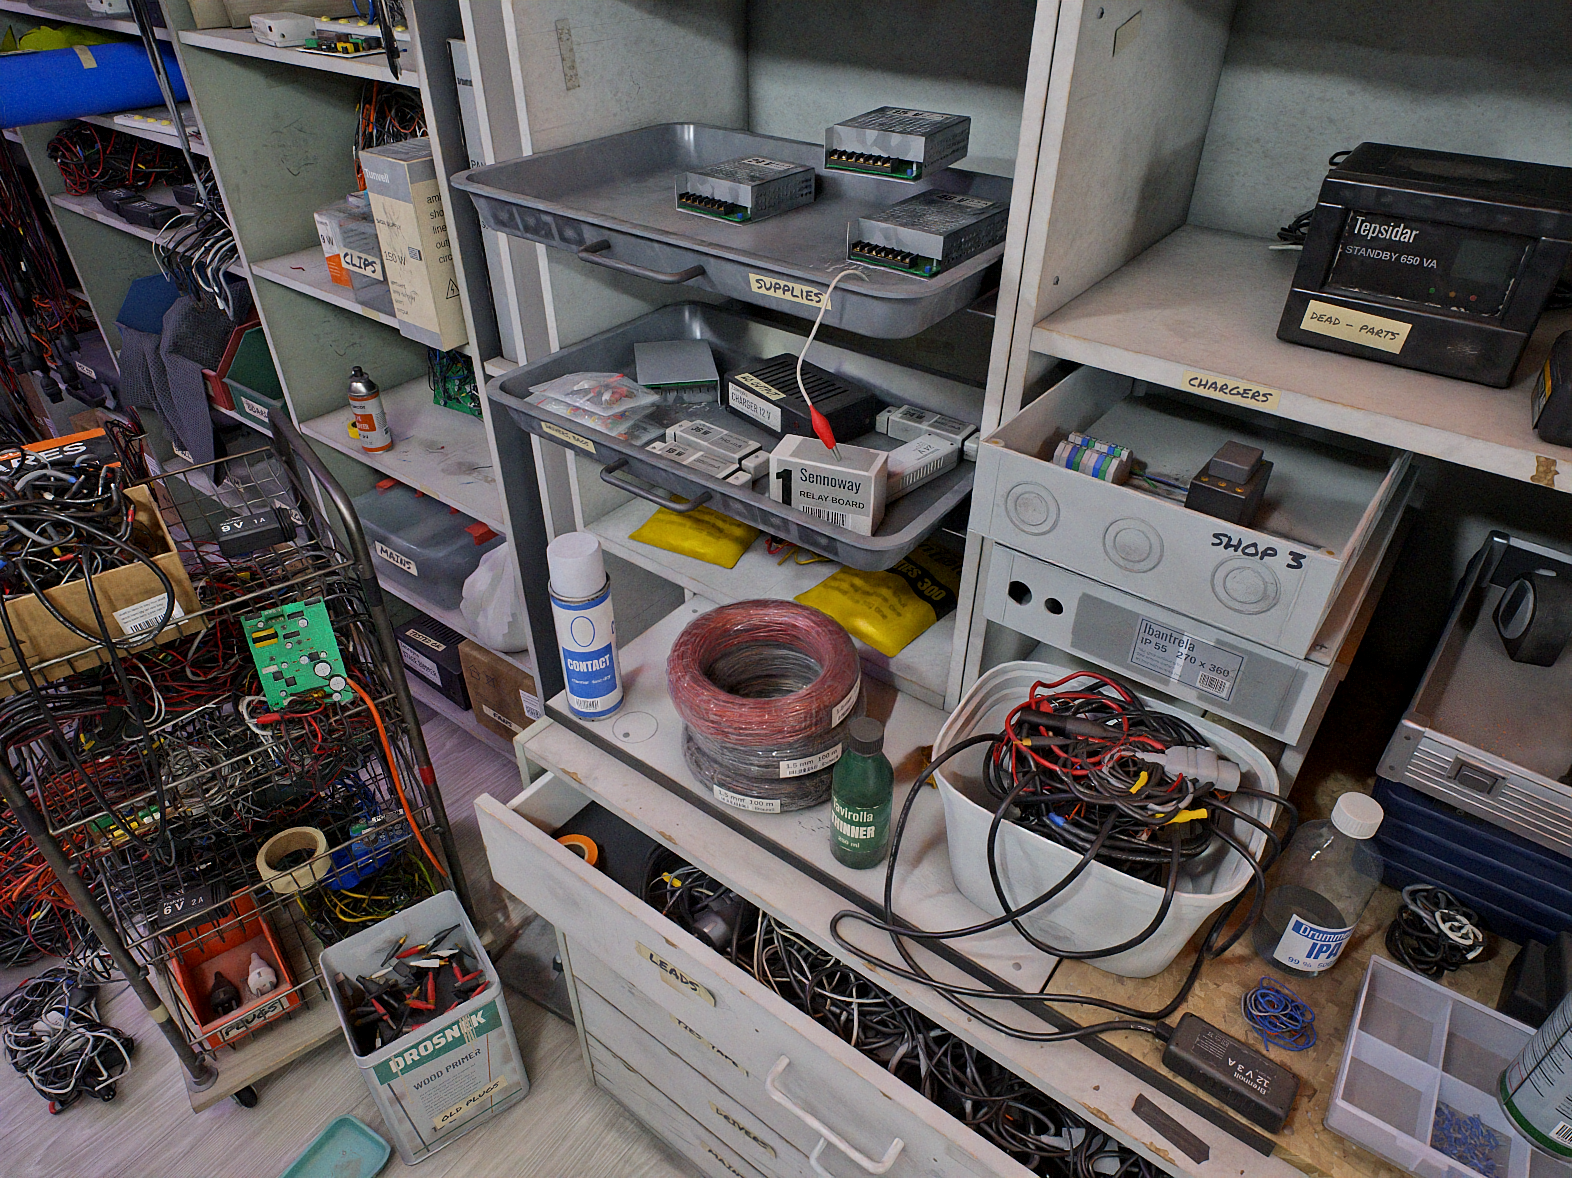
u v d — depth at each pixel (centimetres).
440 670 214.8
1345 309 78.7
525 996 169.5
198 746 149.1
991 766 101.4
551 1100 155.9
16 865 132.9
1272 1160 77.4
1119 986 87.4
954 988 87.8
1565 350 70.6
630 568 154.6
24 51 170.4
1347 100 97.5
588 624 105.5
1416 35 92.1
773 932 108.7
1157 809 79.2
